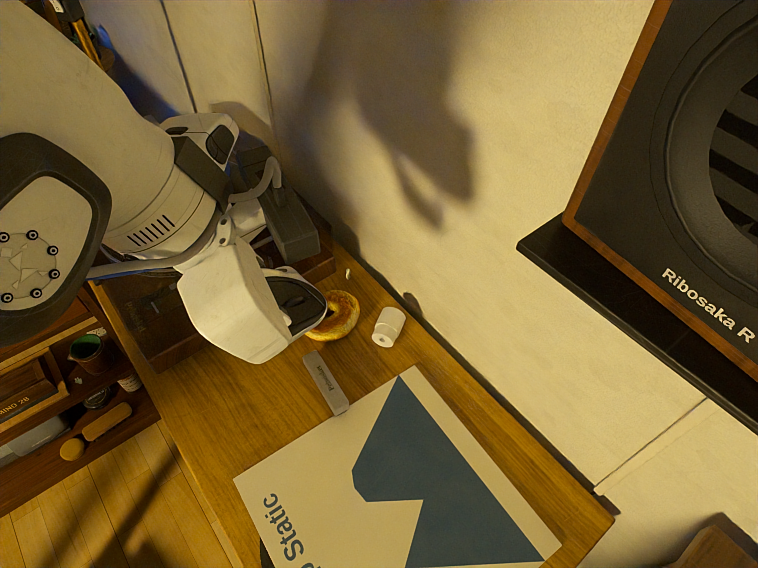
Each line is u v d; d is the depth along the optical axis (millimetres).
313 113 806
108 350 1197
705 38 147
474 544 618
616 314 206
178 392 748
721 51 144
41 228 241
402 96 596
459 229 637
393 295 907
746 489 470
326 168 869
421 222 703
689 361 193
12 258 233
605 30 364
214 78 1110
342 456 685
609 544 725
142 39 1448
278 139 983
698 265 180
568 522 642
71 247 255
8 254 231
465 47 479
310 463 678
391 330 782
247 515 640
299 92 809
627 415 554
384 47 578
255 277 409
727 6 141
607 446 612
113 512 1299
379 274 911
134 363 778
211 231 366
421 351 801
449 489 660
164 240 331
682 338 199
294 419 724
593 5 362
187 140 326
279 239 364
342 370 777
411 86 573
